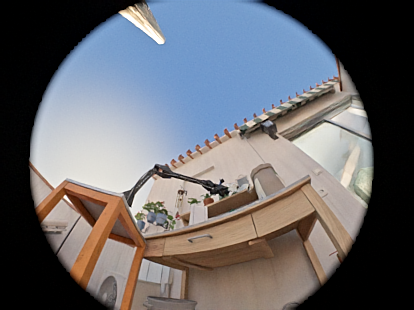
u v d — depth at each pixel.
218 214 1.105
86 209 0.411
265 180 0.573
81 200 0.375
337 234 0.178
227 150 1.974
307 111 1.426
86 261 0.150
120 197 0.332
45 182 0.674
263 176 0.605
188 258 0.489
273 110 1.604
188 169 2.251
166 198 1.909
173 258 0.473
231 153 1.839
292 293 0.340
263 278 0.502
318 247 0.436
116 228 0.488
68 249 0.631
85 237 0.862
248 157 1.532
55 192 0.251
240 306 0.420
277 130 1.572
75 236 0.767
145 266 1.009
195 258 0.486
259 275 0.530
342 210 0.461
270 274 0.499
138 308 0.434
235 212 0.442
